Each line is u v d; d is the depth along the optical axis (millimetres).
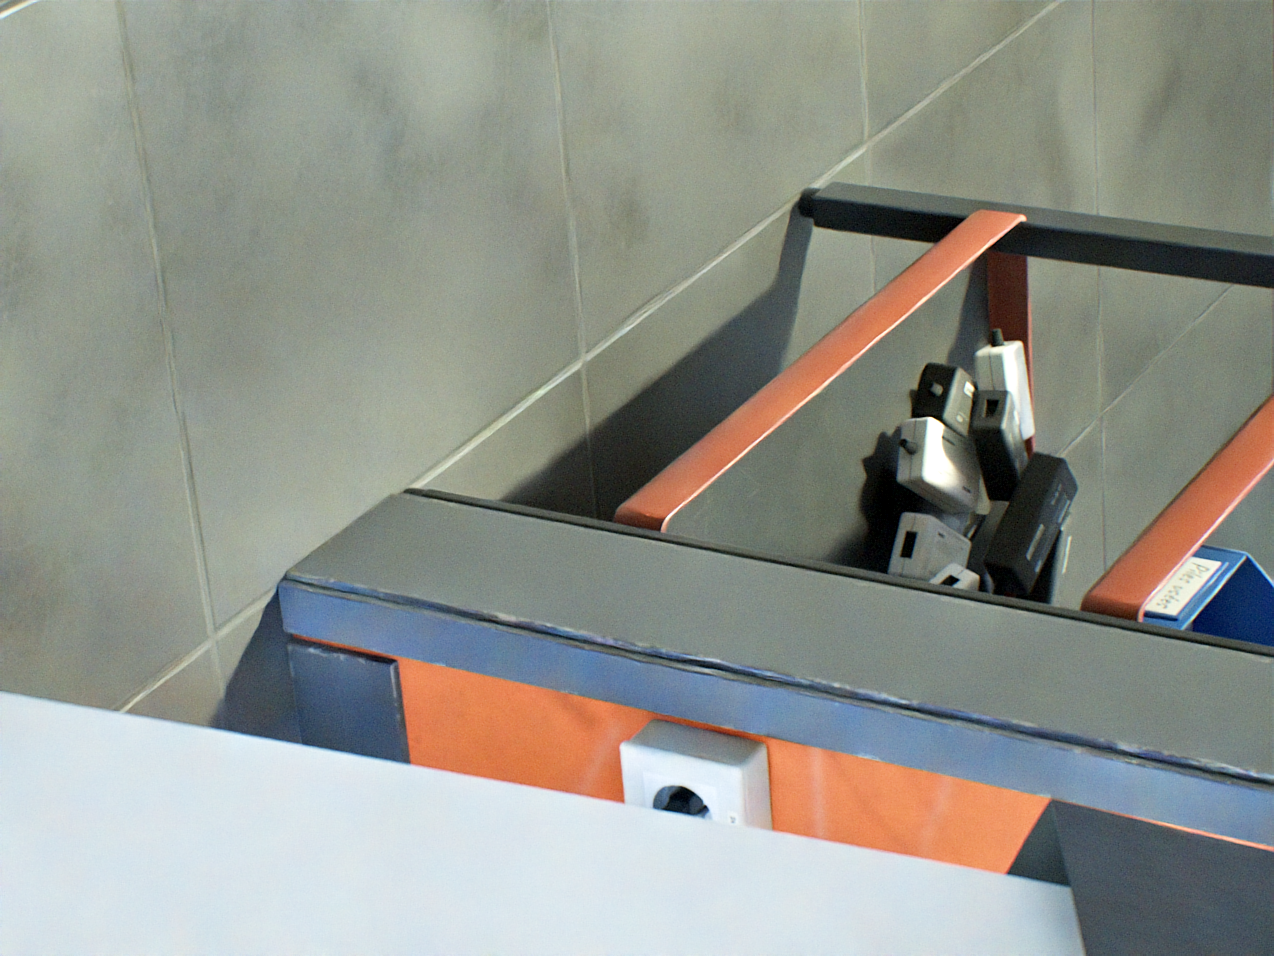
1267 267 2577
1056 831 73
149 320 2086
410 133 2291
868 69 2843
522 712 2195
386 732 2251
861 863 68
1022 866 74
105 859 61
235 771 66
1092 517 3416
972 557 2678
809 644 2101
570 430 2530
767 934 64
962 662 2064
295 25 2163
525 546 2251
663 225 2597
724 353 2712
